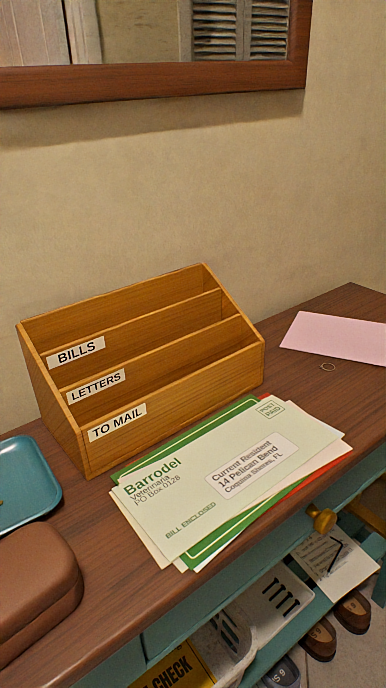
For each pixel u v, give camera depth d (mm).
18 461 493
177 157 555
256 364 580
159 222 578
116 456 483
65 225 502
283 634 862
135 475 464
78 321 523
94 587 372
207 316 601
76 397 466
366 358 645
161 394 489
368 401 568
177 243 610
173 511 424
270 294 781
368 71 703
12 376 539
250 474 459
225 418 541
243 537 408
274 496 438
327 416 546
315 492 459
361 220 861
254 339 579
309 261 812
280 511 431
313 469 464
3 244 469
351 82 689
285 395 585
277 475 457
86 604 359
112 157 503
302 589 935
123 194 531
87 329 536
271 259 745
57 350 475
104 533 416
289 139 658
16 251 481
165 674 807
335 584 943
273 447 491
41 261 502
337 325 735
